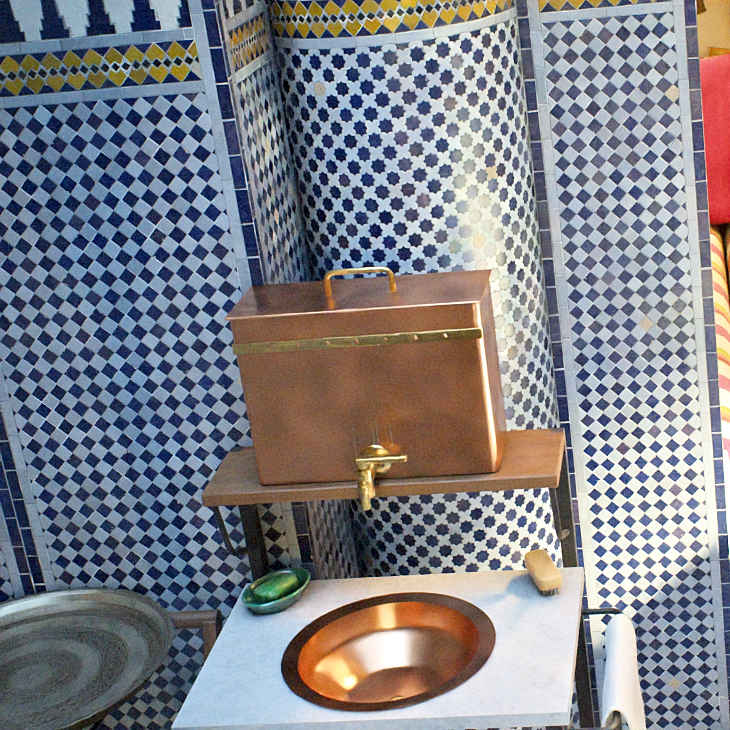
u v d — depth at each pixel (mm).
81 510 2294
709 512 2626
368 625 2170
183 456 2246
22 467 2273
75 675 2143
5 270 2155
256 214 2119
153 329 2173
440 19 2189
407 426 2022
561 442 2117
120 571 2329
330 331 1979
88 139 2073
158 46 2017
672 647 2733
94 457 2258
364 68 2194
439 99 2224
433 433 2023
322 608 2179
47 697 2096
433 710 1908
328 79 2216
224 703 1970
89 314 2171
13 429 2250
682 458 2591
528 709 1890
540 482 2023
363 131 2231
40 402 2230
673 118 2372
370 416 2021
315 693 1971
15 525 2312
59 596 2327
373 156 2243
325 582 2251
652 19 2317
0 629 2290
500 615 2112
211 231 2110
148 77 2034
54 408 2232
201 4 1992
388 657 2158
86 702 2074
